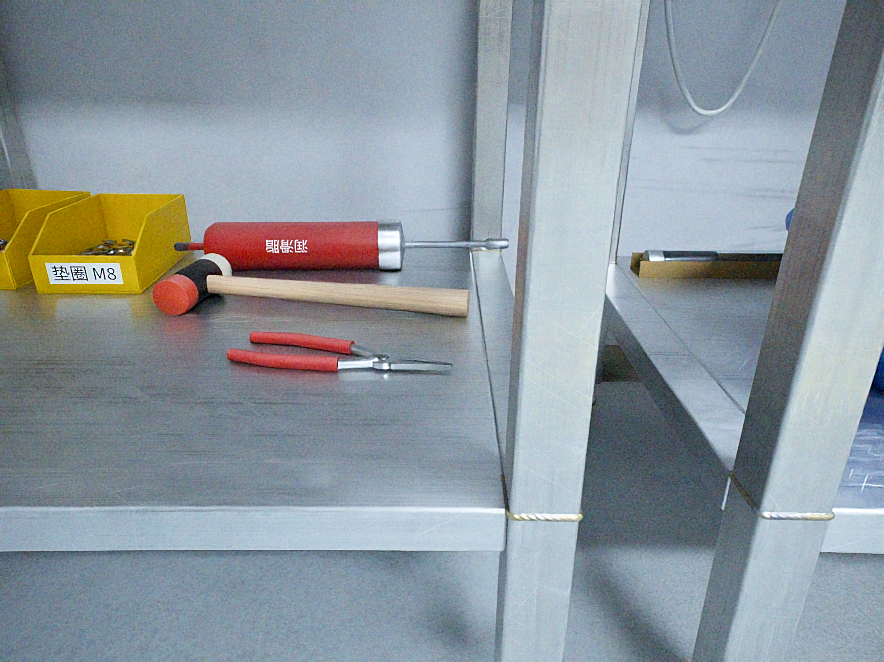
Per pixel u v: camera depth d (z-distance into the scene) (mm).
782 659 386
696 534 621
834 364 309
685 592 554
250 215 856
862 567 586
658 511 651
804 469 333
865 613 539
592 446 757
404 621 521
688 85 790
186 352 522
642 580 565
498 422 427
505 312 613
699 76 786
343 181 837
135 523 347
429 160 826
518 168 830
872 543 356
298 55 777
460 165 828
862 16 269
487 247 730
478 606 536
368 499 351
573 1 243
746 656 386
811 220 300
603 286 288
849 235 284
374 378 483
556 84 254
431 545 353
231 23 764
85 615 527
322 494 354
